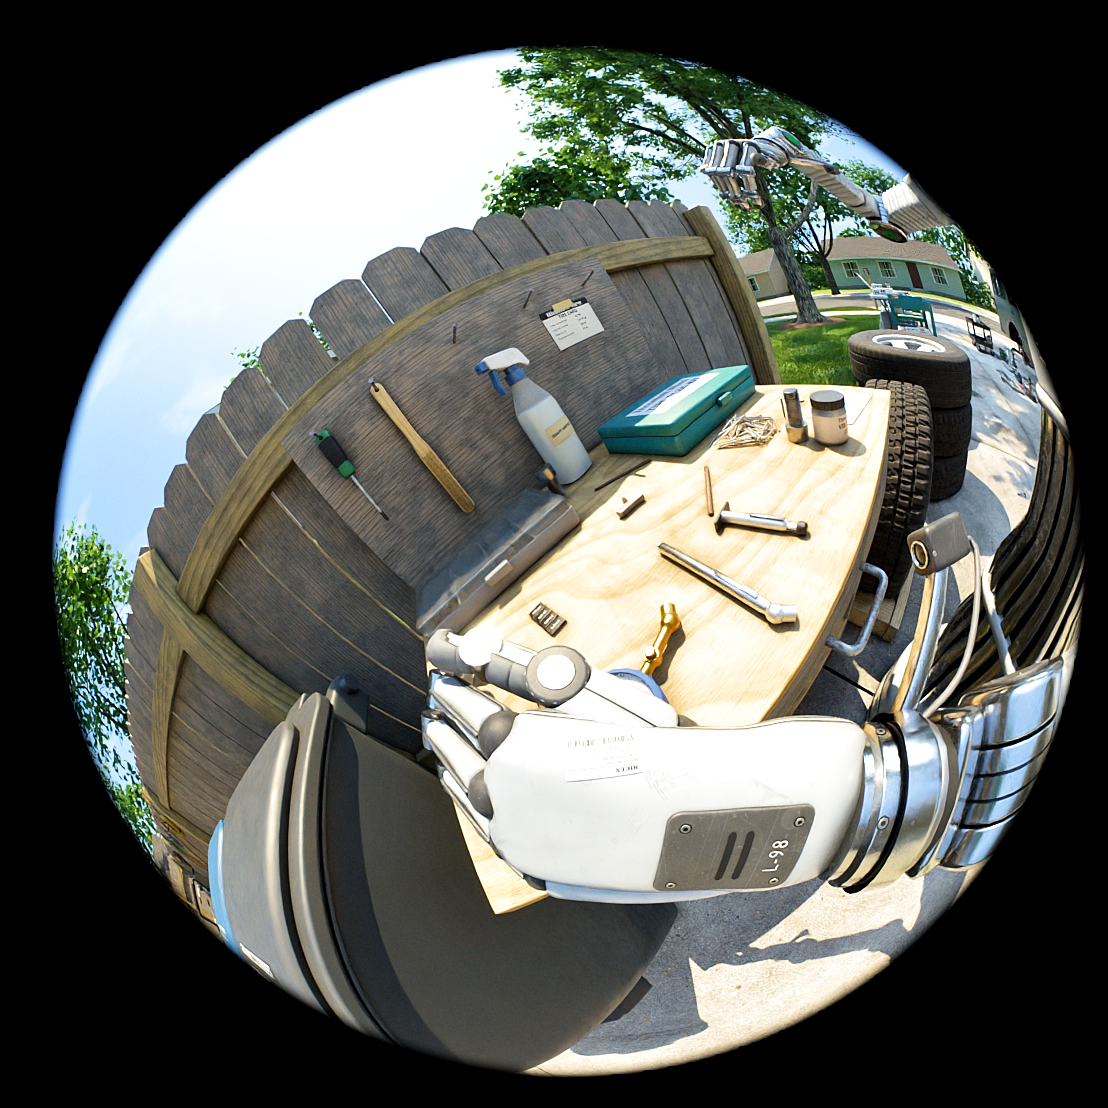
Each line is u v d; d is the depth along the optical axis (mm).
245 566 398
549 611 287
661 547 259
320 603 522
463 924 125
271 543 426
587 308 472
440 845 220
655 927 256
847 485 187
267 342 273
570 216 442
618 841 52
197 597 301
